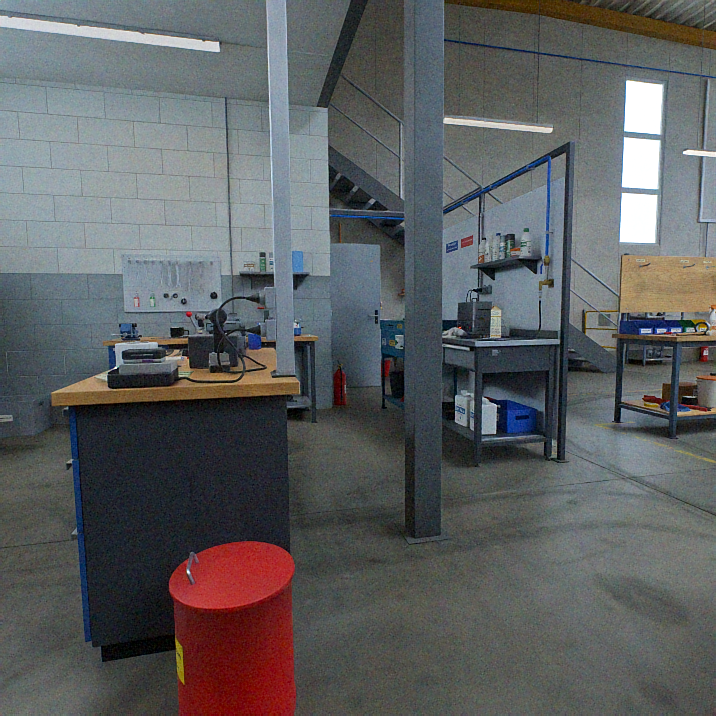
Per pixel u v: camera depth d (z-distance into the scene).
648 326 4.234
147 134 4.602
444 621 1.608
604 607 1.676
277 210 1.544
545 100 8.511
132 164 4.594
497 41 8.192
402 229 7.615
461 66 8.078
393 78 7.817
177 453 1.422
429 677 1.362
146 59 4.013
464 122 5.958
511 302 3.855
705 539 2.166
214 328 1.703
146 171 4.630
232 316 4.949
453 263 4.914
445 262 5.111
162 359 1.417
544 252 3.406
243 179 4.854
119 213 4.606
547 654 1.448
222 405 1.441
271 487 1.501
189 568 1.157
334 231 7.811
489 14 8.114
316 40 3.761
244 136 4.817
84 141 4.479
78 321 4.605
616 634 1.535
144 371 1.373
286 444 1.500
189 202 4.749
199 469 1.442
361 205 7.817
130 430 1.385
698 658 1.425
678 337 3.774
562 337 3.247
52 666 1.420
